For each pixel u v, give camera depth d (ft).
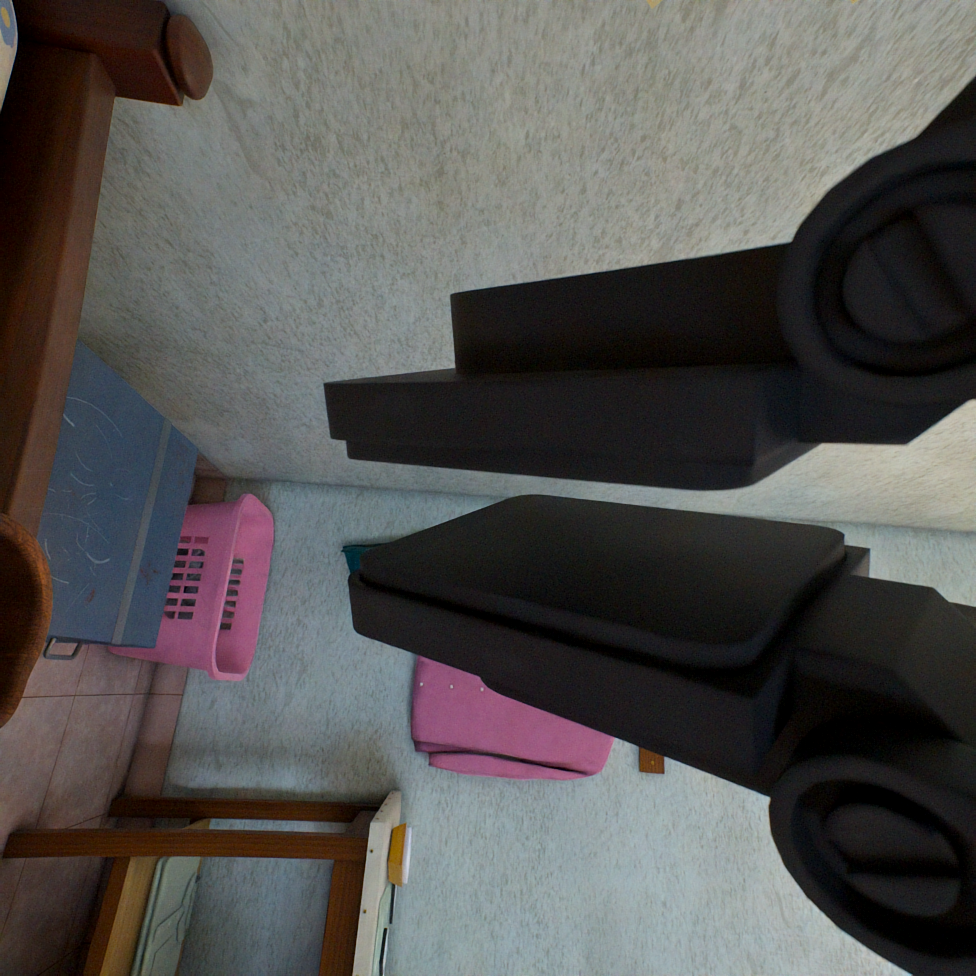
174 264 3.706
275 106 2.667
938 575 7.562
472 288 3.705
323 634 7.067
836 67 2.401
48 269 2.020
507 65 2.428
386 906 5.670
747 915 6.508
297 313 4.082
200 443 6.479
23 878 5.237
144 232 3.469
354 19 2.319
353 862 5.051
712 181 2.882
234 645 6.787
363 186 3.026
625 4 2.218
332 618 7.119
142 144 2.919
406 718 6.858
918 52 2.358
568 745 6.635
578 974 6.304
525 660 0.165
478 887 6.456
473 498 7.584
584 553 0.199
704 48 2.342
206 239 3.475
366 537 7.395
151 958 5.217
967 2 2.220
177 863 5.472
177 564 6.113
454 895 6.429
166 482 4.476
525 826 6.621
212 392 5.302
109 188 3.192
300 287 3.815
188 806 6.328
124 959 5.035
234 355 4.670
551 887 6.484
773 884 6.593
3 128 2.149
